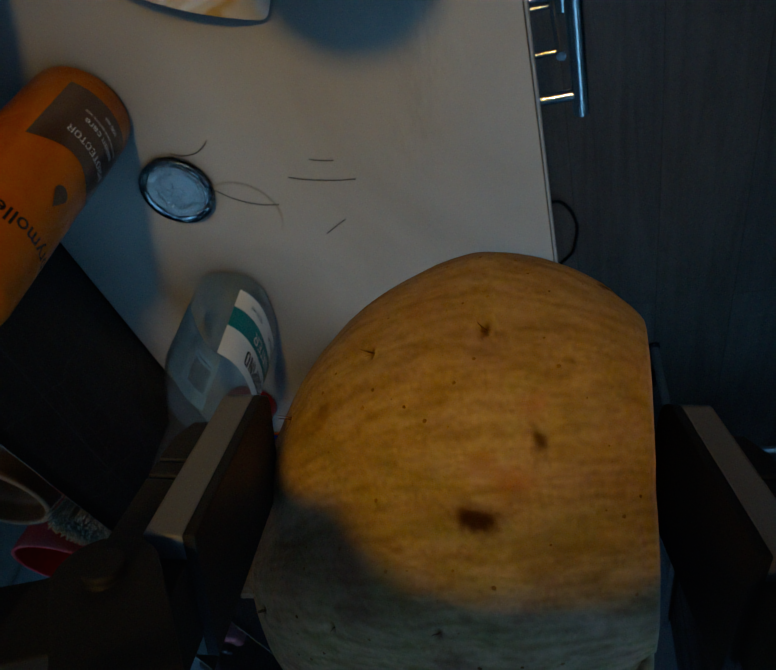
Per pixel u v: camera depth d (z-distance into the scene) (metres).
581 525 0.089
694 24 1.091
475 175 0.365
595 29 1.118
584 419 0.092
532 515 0.089
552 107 1.237
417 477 0.095
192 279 0.455
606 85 1.192
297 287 0.450
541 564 0.088
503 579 0.089
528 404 0.092
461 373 0.095
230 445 0.096
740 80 1.154
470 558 0.091
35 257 0.285
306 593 0.105
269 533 0.118
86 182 0.320
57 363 0.432
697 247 1.451
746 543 0.077
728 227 1.400
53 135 0.304
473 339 0.098
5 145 0.288
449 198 0.379
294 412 0.117
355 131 0.352
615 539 0.088
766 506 0.081
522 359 0.095
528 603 0.088
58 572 0.072
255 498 0.105
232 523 0.093
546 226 0.387
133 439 0.499
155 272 0.454
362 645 0.100
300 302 0.461
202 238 0.425
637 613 0.088
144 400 0.517
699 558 0.091
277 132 0.358
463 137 0.348
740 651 0.081
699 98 1.189
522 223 0.387
